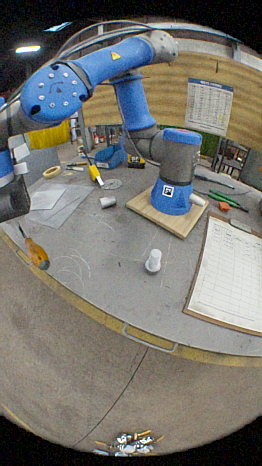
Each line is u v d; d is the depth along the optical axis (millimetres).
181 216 342
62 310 953
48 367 606
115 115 545
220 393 392
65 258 292
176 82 309
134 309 221
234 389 371
